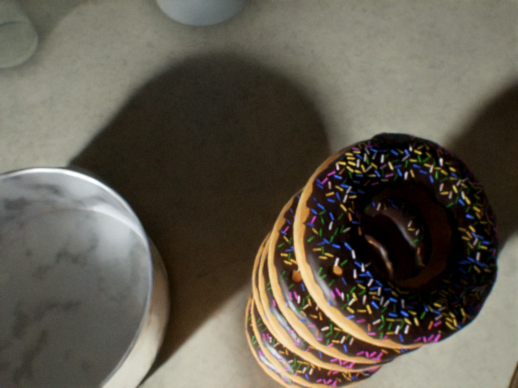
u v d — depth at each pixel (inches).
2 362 18.90
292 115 22.01
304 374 14.59
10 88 23.52
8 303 19.67
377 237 13.26
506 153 20.70
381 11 23.62
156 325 17.58
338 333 11.08
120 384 16.81
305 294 11.15
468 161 20.69
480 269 10.78
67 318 19.31
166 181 21.31
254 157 21.42
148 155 21.80
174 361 18.70
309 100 22.22
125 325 19.06
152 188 21.24
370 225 12.52
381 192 10.95
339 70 22.65
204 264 19.93
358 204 10.42
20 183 18.89
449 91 21.89
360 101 22.02
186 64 23.33
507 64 22.15
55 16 24.84
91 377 18.48
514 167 20.46
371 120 21.66
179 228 20.53
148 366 18.15
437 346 18.26
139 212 20.90
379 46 22.95
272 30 23.67
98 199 19.52
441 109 21.61
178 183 21.24
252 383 18.25
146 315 16.21
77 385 18.42
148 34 24.08
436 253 11.22
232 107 22.36
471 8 23.31
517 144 20.80
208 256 20.03
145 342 16.95
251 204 20.68
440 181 10.99
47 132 22.55
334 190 10.34
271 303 12.53
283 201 20.63
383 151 10.67
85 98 23.05
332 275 10.09
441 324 10.32
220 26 23.96
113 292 19.54
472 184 11.16
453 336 18.35
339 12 23.77
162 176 21.41
